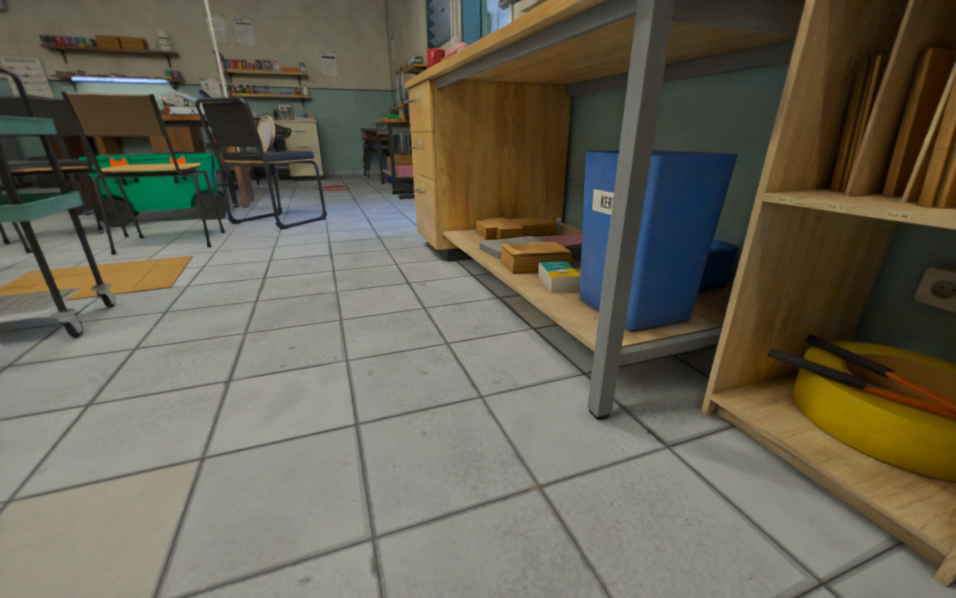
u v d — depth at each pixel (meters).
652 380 1.081
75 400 1.005
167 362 1.172
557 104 1.979
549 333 1.337
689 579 0.598
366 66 5.983
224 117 2.589
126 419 0.937
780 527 0.677
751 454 0.831
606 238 1.009
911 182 0.629
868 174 0.706
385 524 0.683
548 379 1.086
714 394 0.920
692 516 0.696
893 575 0.603
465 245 1.760
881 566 0.615
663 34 0.646
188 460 0.819
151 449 0.848
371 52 5.941
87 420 0.934
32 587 0.589
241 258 2.157
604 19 0.741
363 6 5.710
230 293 1.681
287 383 1.072
